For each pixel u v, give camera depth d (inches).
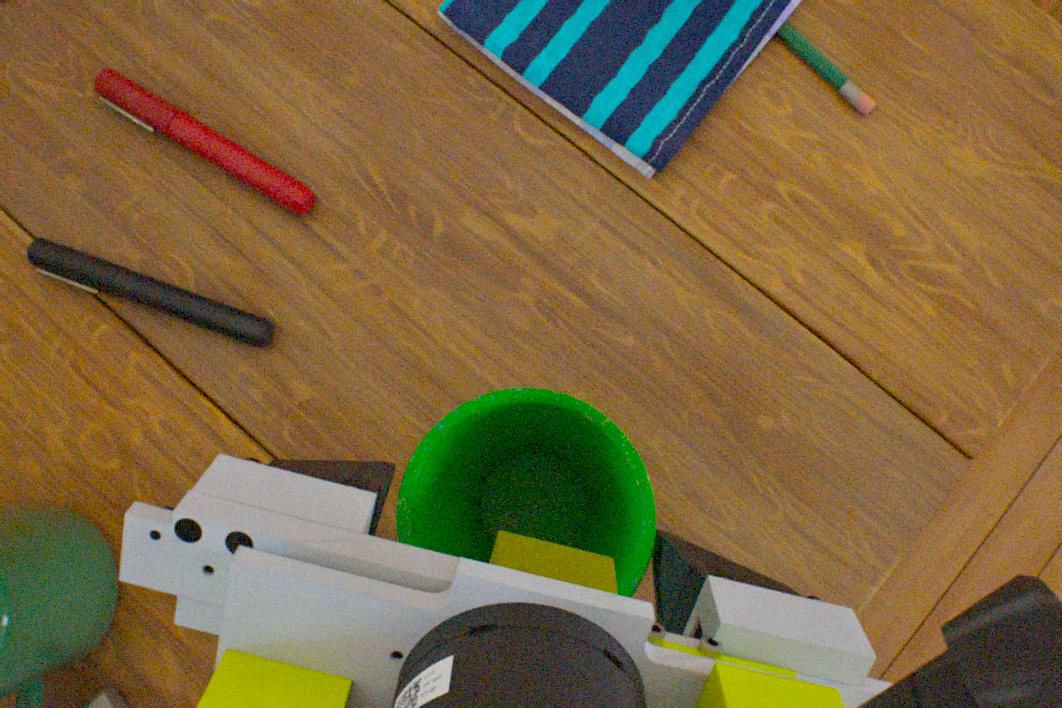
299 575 7.35
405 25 16.40
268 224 16.02
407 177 16.02
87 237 16.14
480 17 15.87
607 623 7.39
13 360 15.90
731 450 15.15
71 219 16.20
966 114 15.74
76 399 15.76
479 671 6.59
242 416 15.59
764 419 15.20
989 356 15.17
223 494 8.12
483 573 7.34
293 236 15.97
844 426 15.12
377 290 15.77
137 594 15.26
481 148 16.03
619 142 15.59
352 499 8.63
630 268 15.63
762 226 15.63
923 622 42.86
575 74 15.74
